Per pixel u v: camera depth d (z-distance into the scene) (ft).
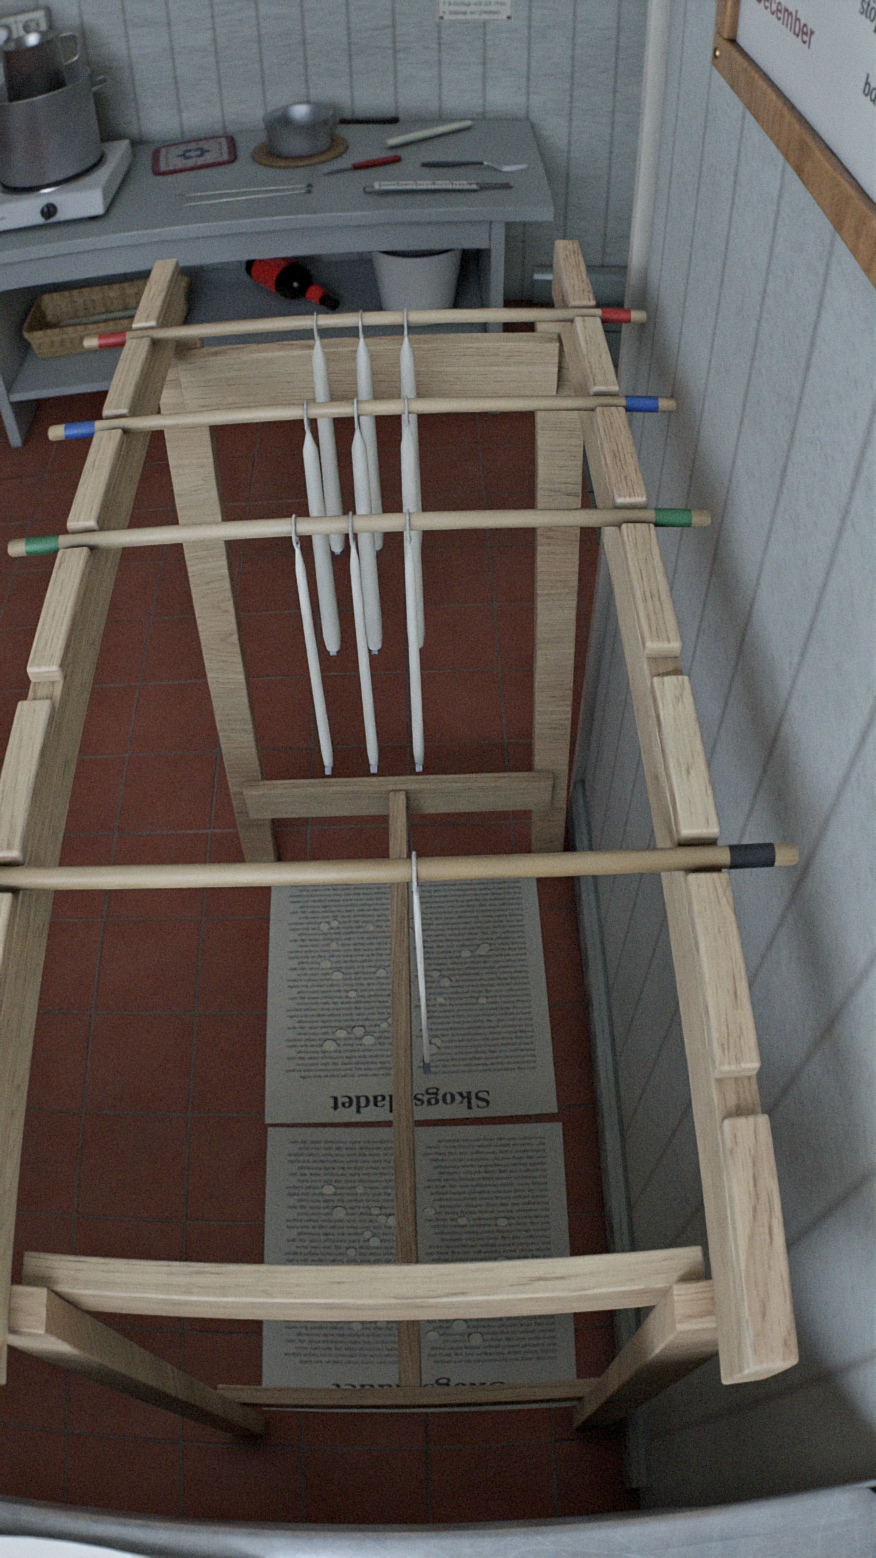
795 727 2.168
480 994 5.104
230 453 7.377
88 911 5.358
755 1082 1.665
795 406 2.014
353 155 6.778
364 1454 3.900
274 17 6.416
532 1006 5.067
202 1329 4.200
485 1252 4.409
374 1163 4.642
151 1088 4.833
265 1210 4.513
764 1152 1.558
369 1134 4.719
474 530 6.878
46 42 5.542
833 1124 1.941
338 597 6.554
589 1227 4.468
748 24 1.799
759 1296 1.431
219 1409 3.025
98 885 1.849
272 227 6.267
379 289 7.376
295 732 5.982
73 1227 4.440
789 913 2.237
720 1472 2.588
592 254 8.179
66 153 6.098
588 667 4.746
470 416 7.572
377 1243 4.434
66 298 7.582
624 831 4.282
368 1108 4.788
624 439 2.496
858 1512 1.396
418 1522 3.727
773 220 1.989
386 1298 1.655
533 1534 1.412
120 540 2.336
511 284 8.406
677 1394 3.204
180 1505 3.738
